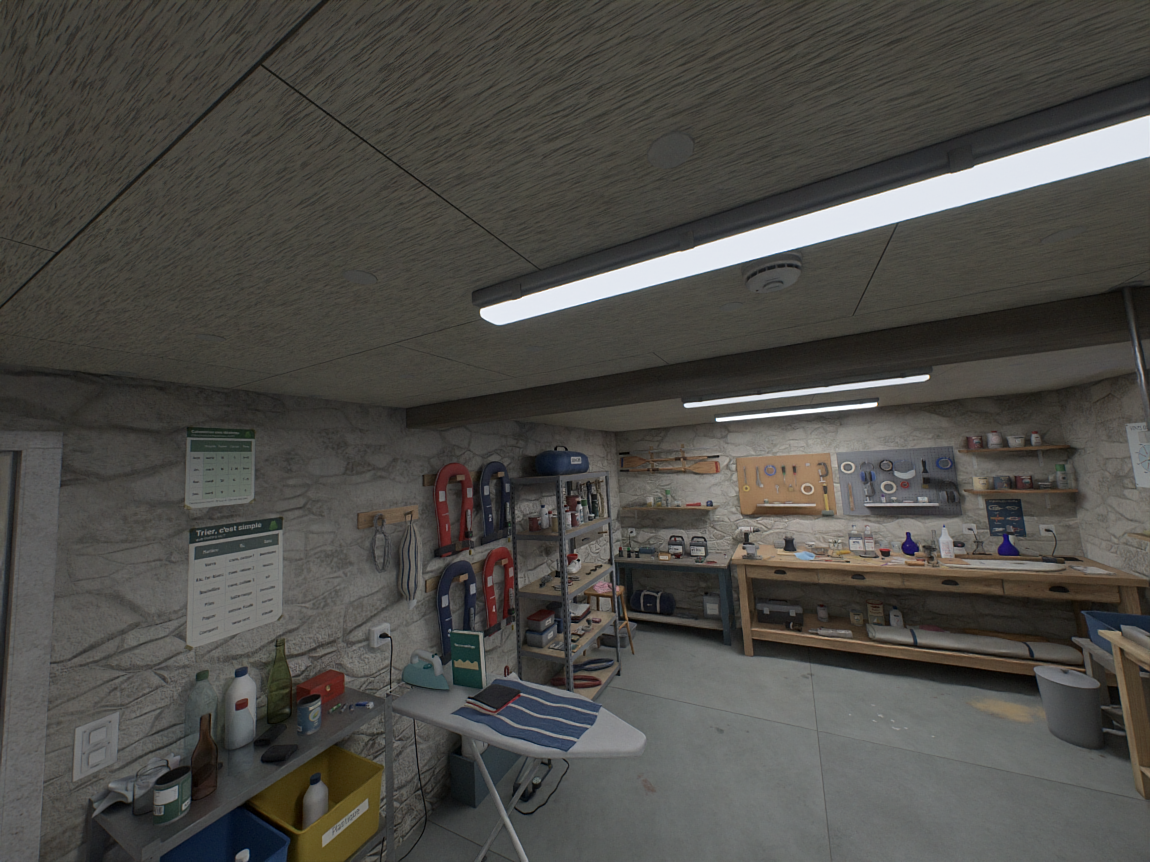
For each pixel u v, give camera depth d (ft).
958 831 6.373
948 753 7.979
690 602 15.131
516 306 2.644
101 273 2.294
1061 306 3.695
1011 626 11.178
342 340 3.655
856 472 12.929
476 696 5.736
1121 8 1.185
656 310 3.375
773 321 3.839
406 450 7.553
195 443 4.857
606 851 6.387
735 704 9.944
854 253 2.586
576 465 11.091
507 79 1.290
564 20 1.129
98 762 3.965
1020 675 10.449
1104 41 1.282
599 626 10.935
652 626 14.873
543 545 11.339
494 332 3.682
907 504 12.043
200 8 1.049
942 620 11.844
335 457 6.355
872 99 1.445
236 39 1.127
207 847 4.542
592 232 2.176
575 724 5.077
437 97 1.338
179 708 4.529
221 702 4.855
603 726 5.012
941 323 4.080
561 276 2.471
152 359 3.873
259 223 1.934
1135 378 8.536
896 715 9.189
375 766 5.307
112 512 4.220
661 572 15.689
